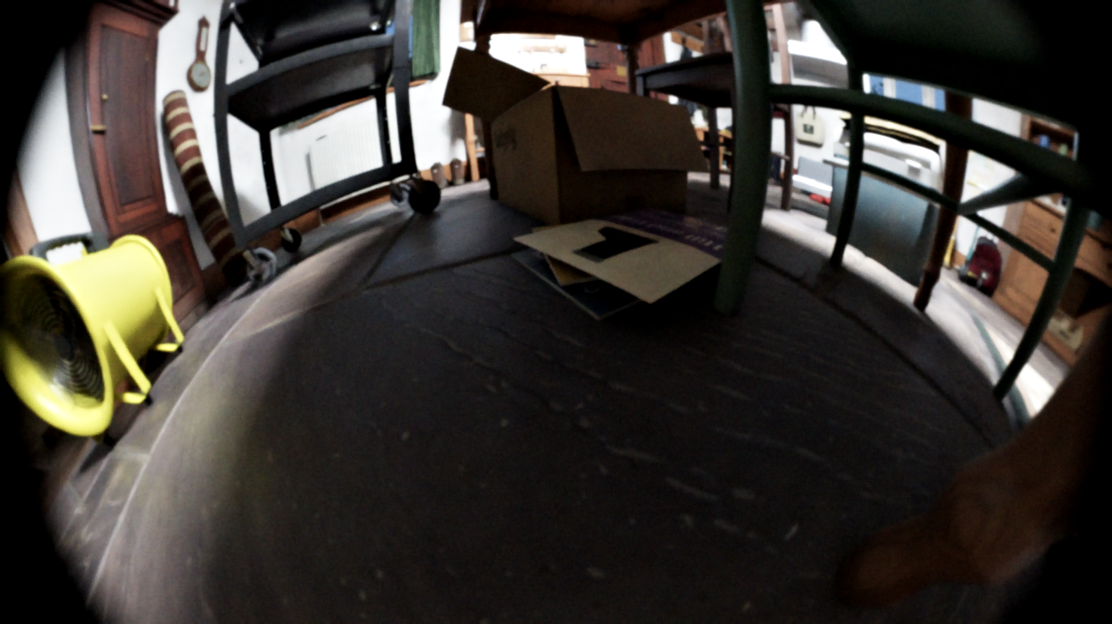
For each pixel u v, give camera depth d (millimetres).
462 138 1754
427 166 1764
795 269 303
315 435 124
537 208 509
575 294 257
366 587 51
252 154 731
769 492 87
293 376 172
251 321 280
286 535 54
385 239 570
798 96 89
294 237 784
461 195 1094
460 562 76
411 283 323
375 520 86
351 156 1375
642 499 103
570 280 253
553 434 140
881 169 161
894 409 84
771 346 179
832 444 93
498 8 462
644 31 581
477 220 596
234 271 535
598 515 98
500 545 86
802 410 122
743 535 73
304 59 253
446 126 1654
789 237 445
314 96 510
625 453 126
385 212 1098
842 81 415
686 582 62
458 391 169
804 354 164
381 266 399
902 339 137
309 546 56
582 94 333
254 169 798
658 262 242
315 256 593
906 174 178
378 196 1698
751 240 179
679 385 161
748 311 224
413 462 121
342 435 129
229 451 77
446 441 135
